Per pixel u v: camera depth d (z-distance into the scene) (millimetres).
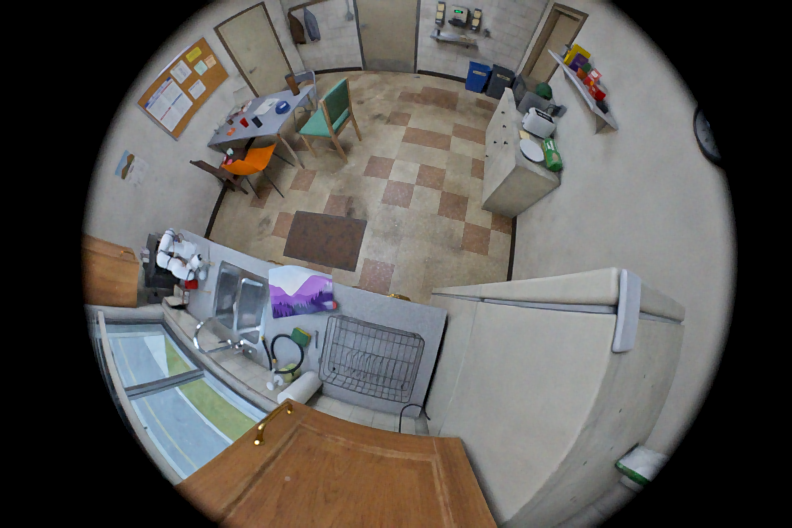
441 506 124
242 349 728
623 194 533
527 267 1468
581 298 199
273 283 853
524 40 1162
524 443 178
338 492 127
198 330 472
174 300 692
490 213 1924
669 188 231
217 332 780
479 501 124
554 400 175
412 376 802
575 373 162
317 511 76
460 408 459
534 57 1229
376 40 1729
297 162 1993
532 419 195
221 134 1276
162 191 826
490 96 2303
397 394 783
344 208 1892
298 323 827
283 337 810
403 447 277
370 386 739
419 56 2006
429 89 2290
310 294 843
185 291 765
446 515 102
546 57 1028
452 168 2007
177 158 890
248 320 911
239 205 1886
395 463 227
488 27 1174
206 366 528
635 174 429
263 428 179
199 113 894
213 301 813
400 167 1990
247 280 881
